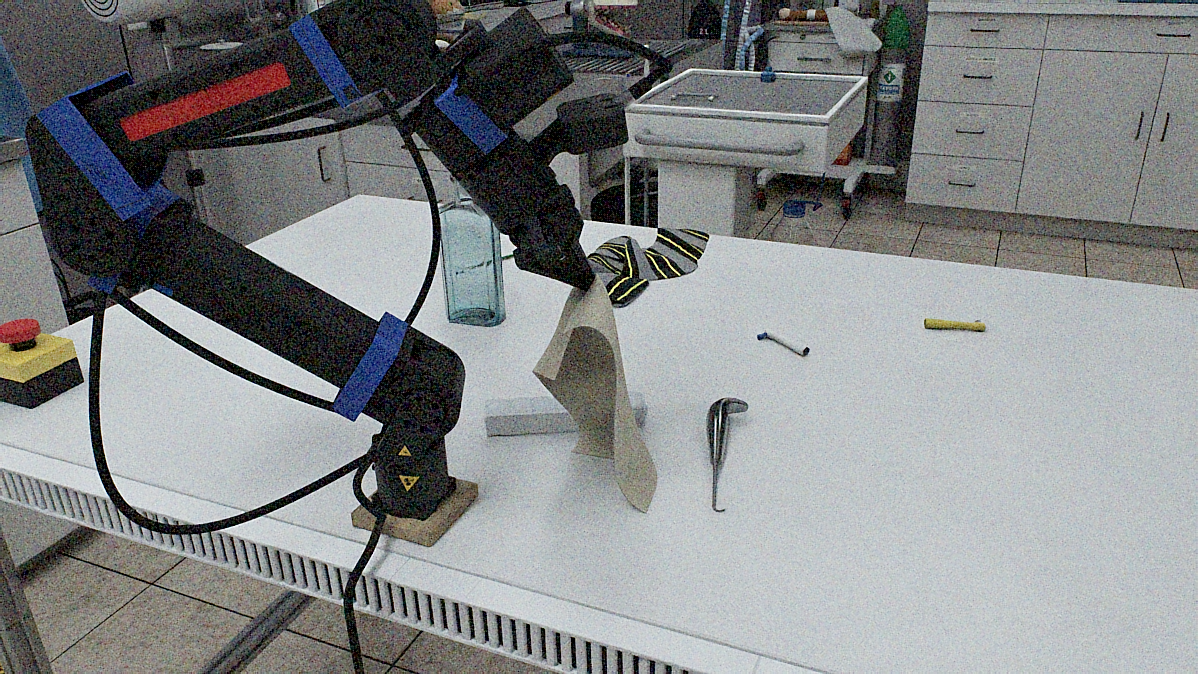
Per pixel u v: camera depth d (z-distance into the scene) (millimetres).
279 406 1005
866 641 673
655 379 1040
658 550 771
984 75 3677
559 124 699
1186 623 683
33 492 919
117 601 1989
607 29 2582
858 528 791
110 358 1122
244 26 3093
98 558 2121
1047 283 1259
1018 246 3774
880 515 807
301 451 923
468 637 742
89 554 2135
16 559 1981
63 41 2544
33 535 2009
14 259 1875
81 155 640
